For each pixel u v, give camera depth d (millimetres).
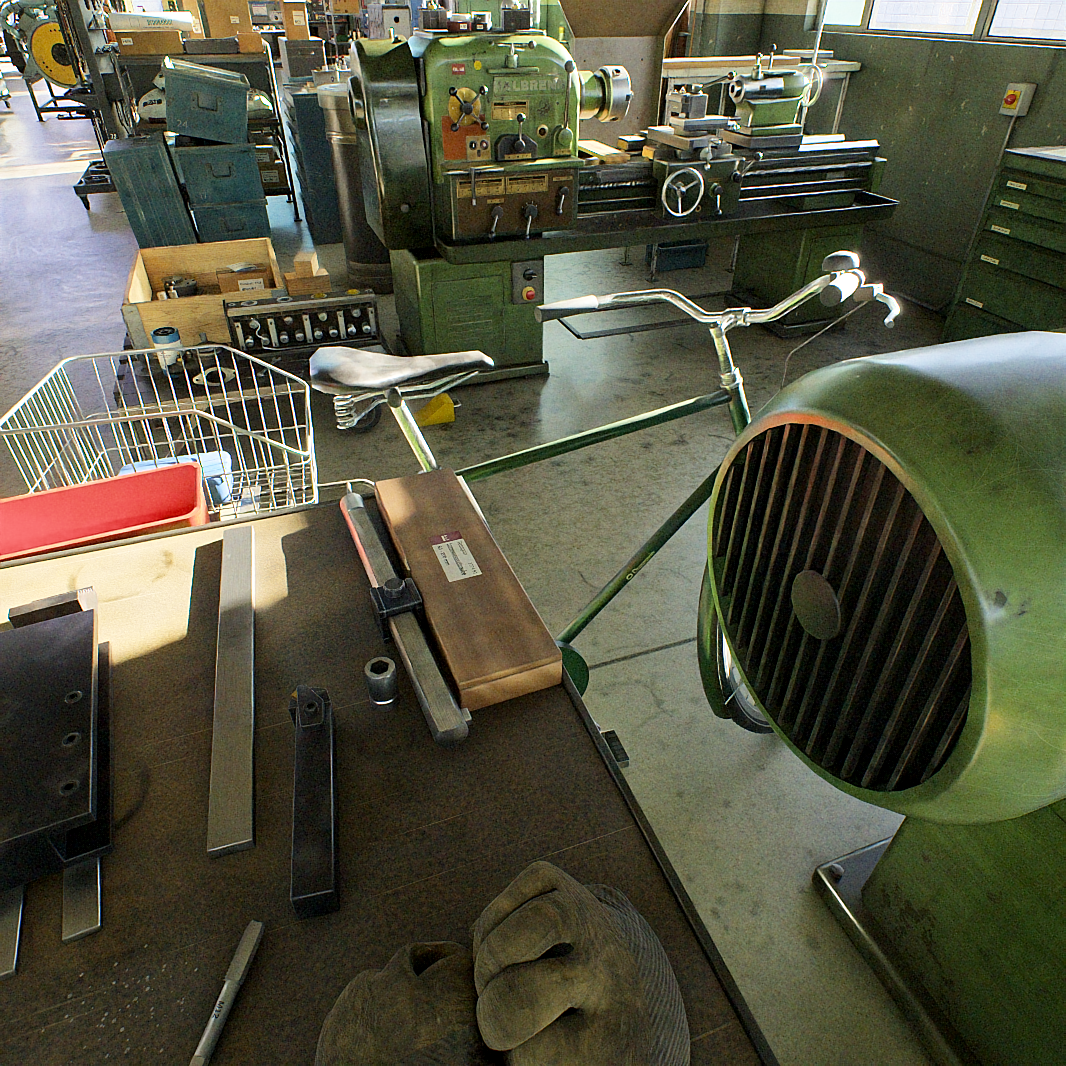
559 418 3087
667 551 2355
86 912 437
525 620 599
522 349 3326
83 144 8558
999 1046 1141
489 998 345
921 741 415
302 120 4736
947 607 372
